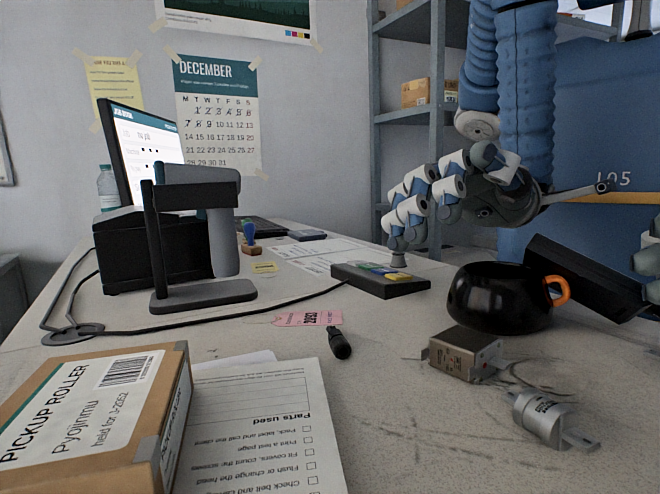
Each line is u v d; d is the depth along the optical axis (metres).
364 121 1.736
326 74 1.614
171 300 0.554
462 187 0.382
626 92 0.678
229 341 0.441
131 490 0.184
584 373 0.347
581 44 0.765
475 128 0.920
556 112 0.753
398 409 0.307
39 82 1.185
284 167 1.599
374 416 0.299
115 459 0.185
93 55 1.236
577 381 0.335
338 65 1.631
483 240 1.998
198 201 0.528
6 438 0.203
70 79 1.220
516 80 0.568
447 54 1.884
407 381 0.346
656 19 4.838
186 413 0.282
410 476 0.240
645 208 0.687
